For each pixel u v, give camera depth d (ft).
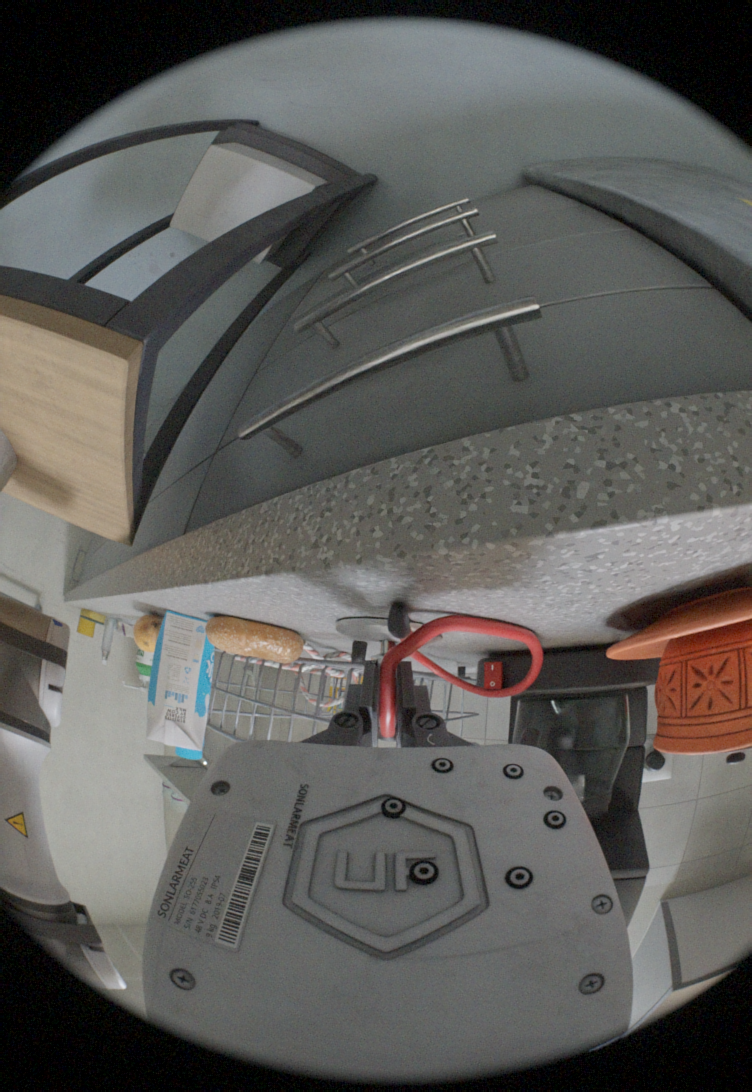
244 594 0.537
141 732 3.576
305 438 0.771
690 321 0.353
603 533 0.238
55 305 0.204
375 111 0.768
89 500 0.674
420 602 0.470
